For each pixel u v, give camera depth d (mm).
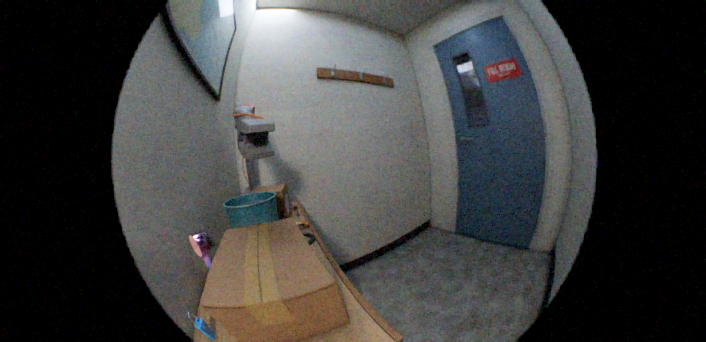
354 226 1140
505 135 812
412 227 1463
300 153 967
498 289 392
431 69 1336
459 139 1238
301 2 836
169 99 136
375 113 1253
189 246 159
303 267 167
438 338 286
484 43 728
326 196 1043
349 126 1138
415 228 1484
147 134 73
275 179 885
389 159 1311
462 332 246
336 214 1073
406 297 701
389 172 1309
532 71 417
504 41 540
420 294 692
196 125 298
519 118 664
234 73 667
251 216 319
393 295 748
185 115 225
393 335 108
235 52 594
